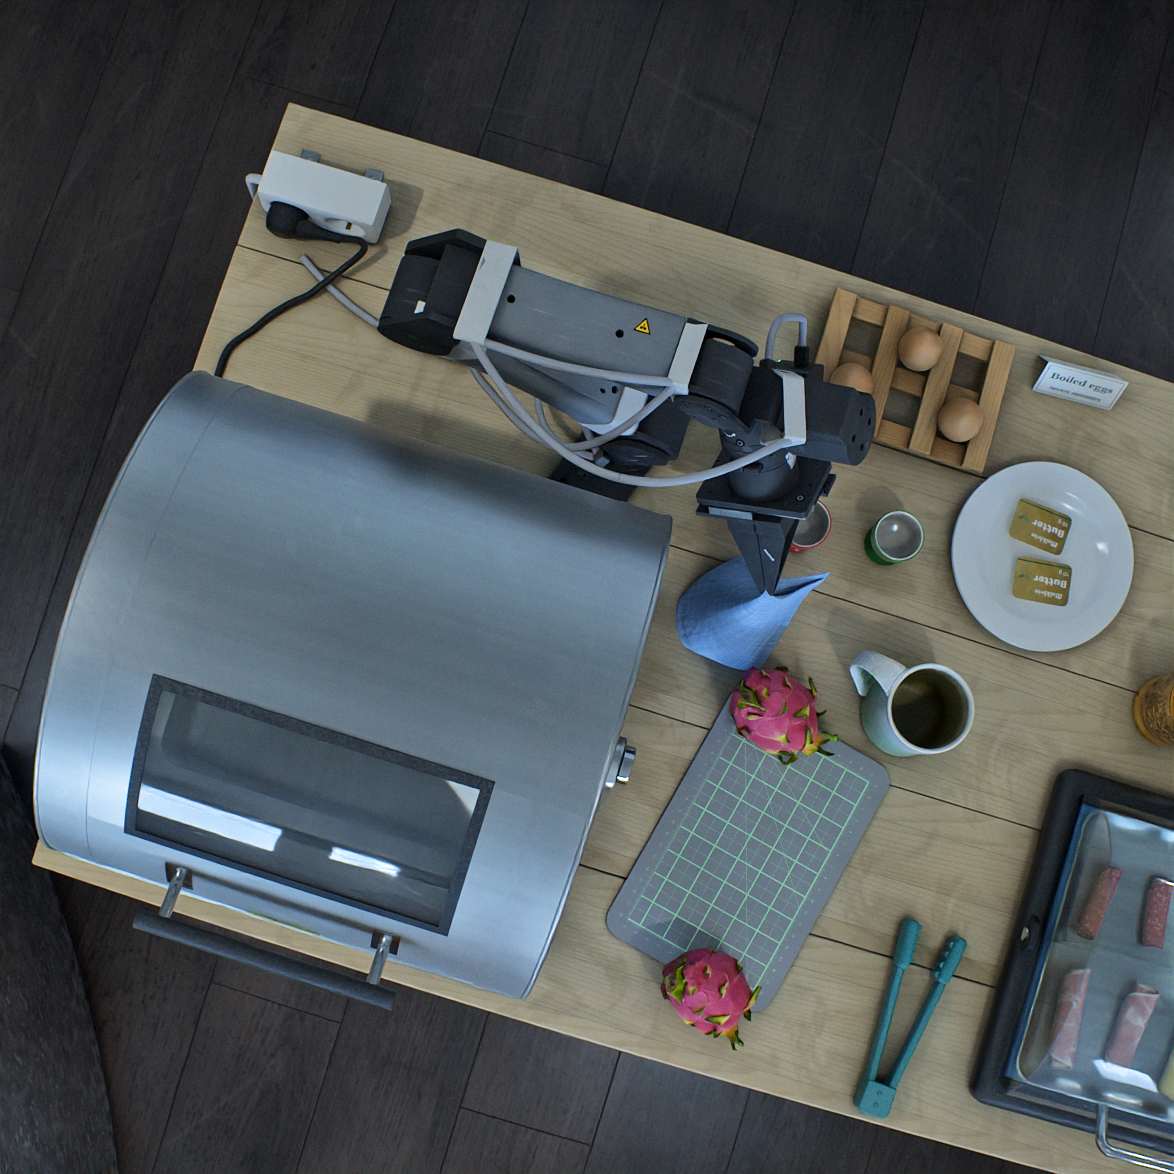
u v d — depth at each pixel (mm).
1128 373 1779
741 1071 1679
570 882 1284
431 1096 2419
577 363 1398
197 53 2571
